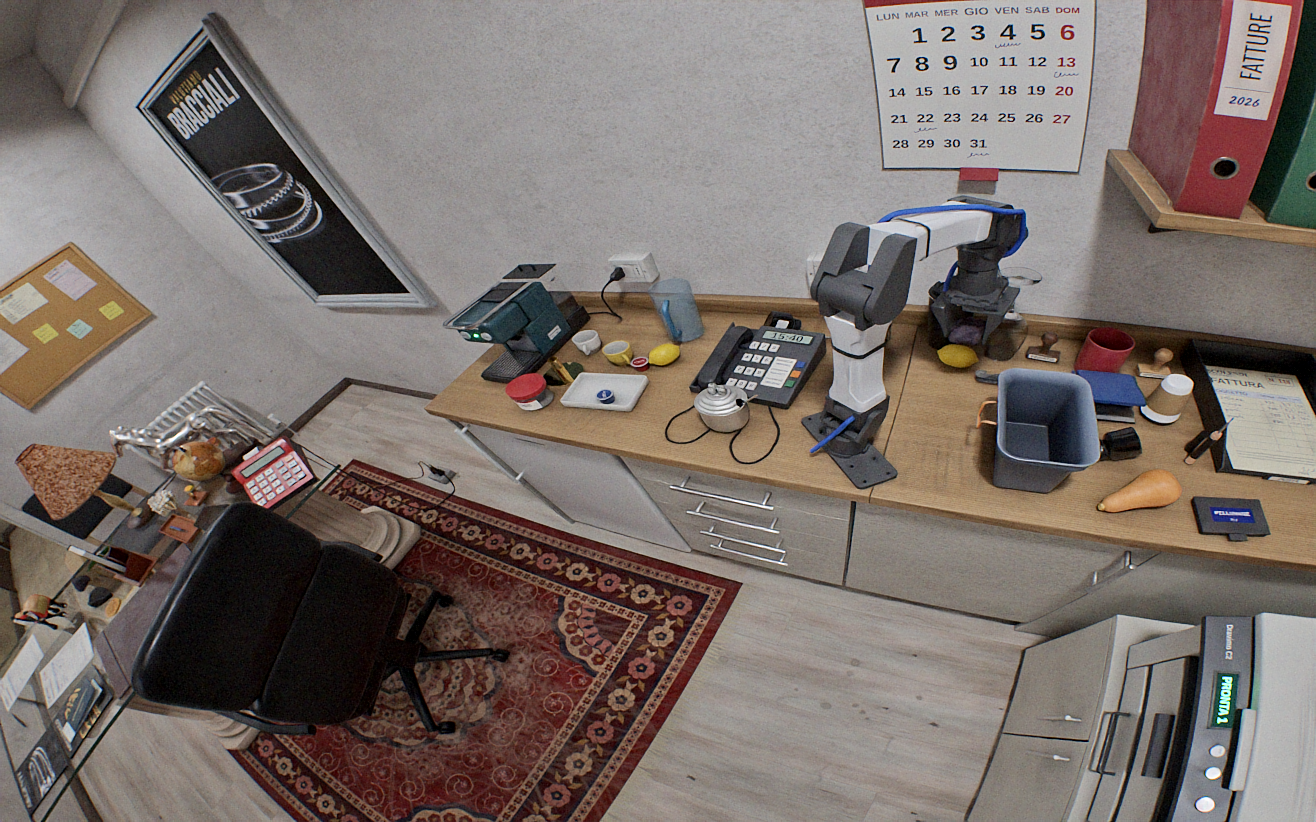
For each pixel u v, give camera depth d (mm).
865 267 966
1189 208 389
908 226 509
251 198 1579
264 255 1988
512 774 1161
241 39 900
